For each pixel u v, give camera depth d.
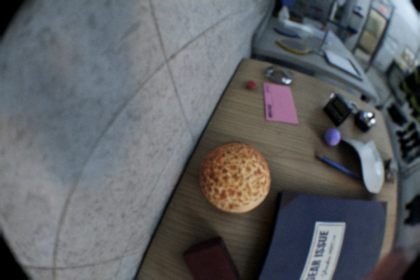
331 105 0.266
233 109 0.305
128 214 0.121
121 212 0.110
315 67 0.497
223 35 0.221
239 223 0.189
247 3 0.287
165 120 0.152
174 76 0.140
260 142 0.261
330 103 0.267
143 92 0.106
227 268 0.118
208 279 0.110
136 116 0.107
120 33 0.062
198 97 0.215
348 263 0.098
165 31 0.098
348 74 0.475
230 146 0.201
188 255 0.128
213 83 0.263
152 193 0.165
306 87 0.344
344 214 0.152
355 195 0.183
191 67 0.164
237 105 0.311
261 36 0.636
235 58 0.355
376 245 0.091
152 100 0.121
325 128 0.270
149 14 0.074
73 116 0.053
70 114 0.051
